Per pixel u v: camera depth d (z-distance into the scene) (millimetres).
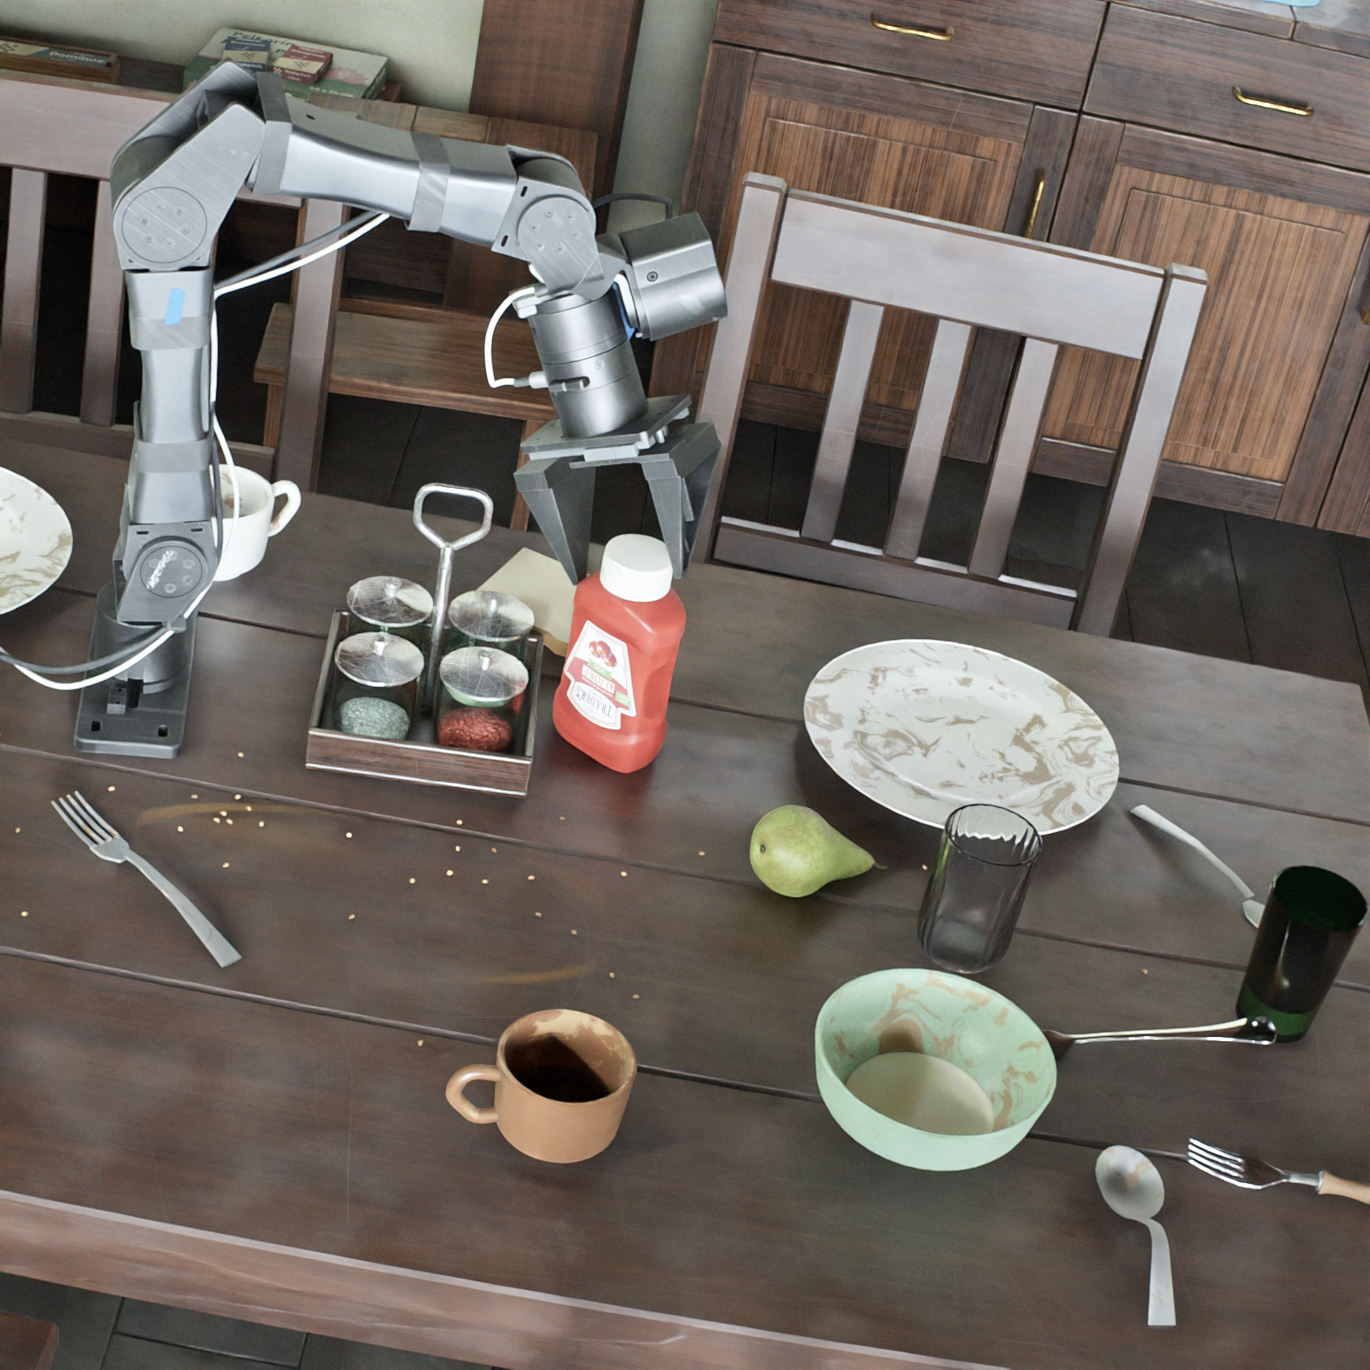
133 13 3770
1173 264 2233
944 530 3646
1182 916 1791
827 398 3552
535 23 3449
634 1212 1476
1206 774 1940
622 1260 1443
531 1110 1456
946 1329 1439
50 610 1867
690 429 1753
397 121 3385
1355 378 3466
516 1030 1497
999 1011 1587
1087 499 3792
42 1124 1451
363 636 1776
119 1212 1407
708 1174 1511
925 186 3362
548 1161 1498
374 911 1655
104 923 1601
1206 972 1743
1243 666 2077
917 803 1814
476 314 3586
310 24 3762
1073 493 3800
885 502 3683
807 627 2016
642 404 1738
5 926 1582
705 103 3317
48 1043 1505
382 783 1766
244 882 1657
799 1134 1551
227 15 3762
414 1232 1434
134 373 3638
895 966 1696
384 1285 1416
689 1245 1461
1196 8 3175
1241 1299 1493
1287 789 1942
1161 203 3347
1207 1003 1716
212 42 3683
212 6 3755
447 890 1685
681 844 1766
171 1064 1510
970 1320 1447
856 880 1765
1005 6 3209
